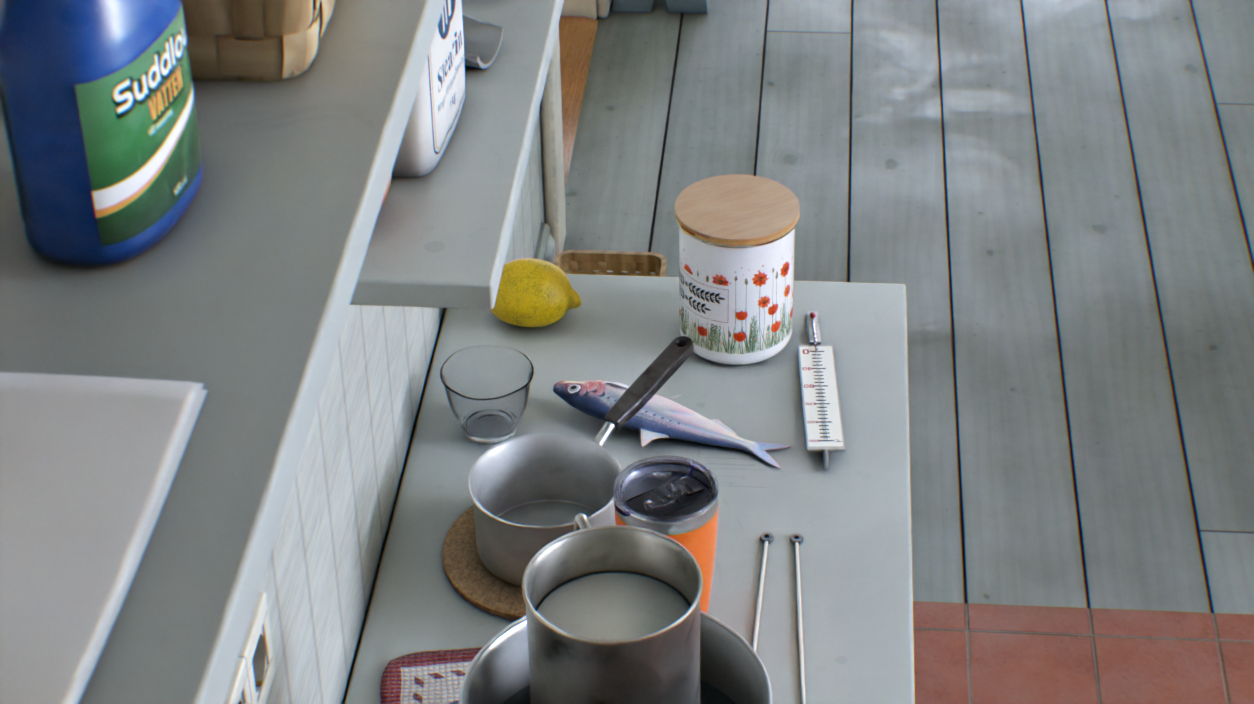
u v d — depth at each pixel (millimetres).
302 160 918
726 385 2533
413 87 990
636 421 2445
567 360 2574
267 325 827
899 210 3780
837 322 2627
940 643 2956
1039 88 4095
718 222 2487
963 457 3260
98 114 822
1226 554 3088
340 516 2117
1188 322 3517
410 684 2155
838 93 4089
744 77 4139
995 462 3250
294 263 859
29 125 826
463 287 1553
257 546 737
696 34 4271
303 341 819
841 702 2139
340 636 2135
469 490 2247
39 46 808
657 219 3766
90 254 850
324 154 922
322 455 2031
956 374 3418
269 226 880
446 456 2439
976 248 3687
